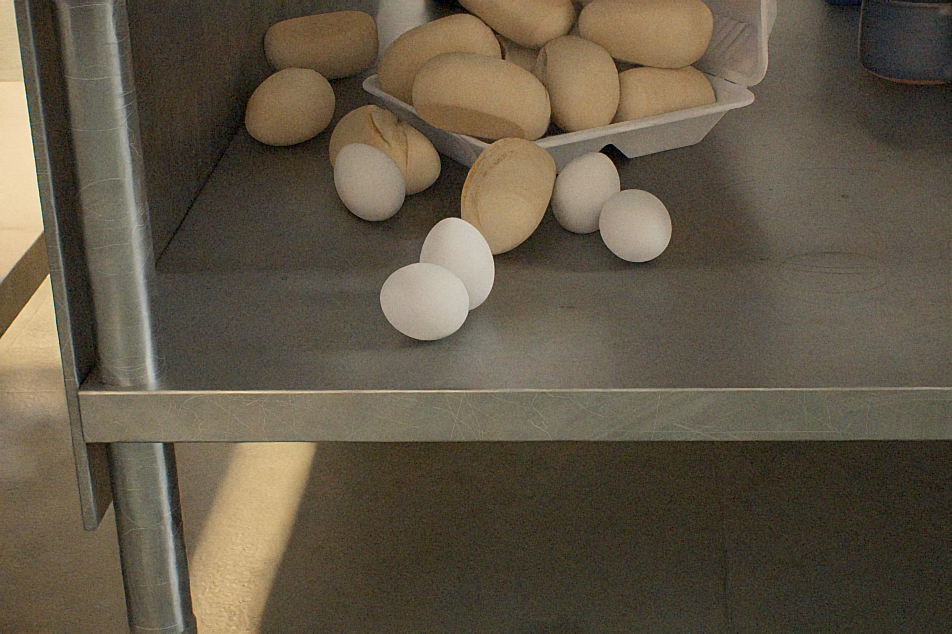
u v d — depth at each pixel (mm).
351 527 1319
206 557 1287
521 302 1113
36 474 1412
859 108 1450
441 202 1283
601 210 1197
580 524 1310
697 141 1378
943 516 1302
